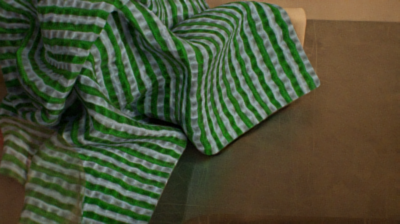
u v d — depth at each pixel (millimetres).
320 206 761
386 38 920
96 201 749
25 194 749
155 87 796
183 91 779
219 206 759
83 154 773
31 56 780
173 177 780
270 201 764
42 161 762
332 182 781
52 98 740
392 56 900
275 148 807
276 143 812
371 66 889
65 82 734
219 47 772
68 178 758
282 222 661
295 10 840
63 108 793
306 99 853
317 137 818
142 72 777
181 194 767
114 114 745
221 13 806
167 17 807
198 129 784
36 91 744
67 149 768
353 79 875
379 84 871
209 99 793
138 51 772
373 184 780
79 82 743
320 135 820
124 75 767
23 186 768
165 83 797
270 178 782
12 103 801
